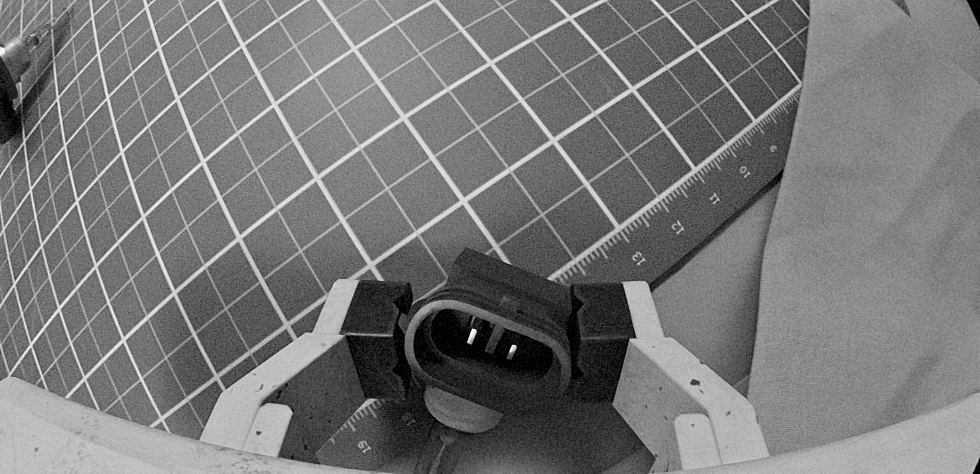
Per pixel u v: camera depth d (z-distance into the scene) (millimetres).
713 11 117
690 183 110
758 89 113
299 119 116
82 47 126
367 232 111
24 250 116
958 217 104
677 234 109
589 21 117
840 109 110
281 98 117
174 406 107
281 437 61
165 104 119
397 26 119
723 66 115
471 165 113
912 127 110
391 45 118
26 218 117
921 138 109
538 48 117
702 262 110
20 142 122
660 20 117
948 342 79
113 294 112
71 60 126
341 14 120
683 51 116
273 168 115
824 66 111
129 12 127
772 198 112
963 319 83
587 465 105
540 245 110
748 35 116
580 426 106
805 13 117
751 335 107
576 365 86
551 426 106
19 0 138
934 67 111
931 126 110
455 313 83
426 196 112
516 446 106
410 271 110
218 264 112
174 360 109
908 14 117
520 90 115
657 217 110
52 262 114
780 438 87
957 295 99
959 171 106
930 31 119
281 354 75
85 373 109
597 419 106
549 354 78
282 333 109
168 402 107
